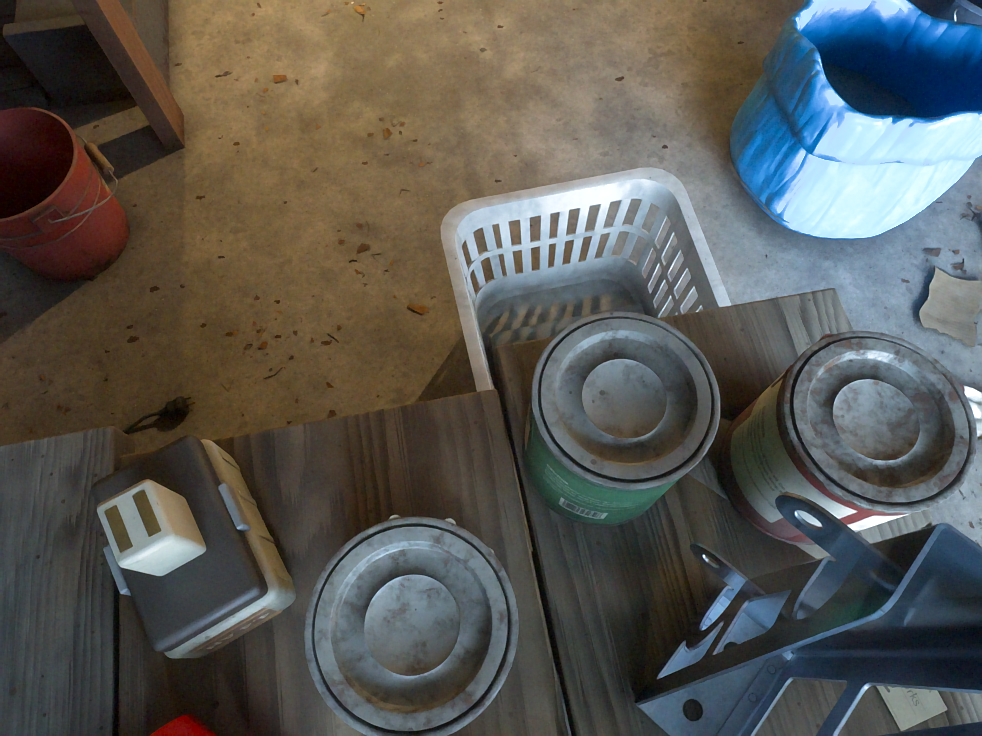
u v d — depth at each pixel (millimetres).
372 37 1630
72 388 1304
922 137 1079
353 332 1350
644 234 1270
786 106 1190
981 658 286
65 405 1292
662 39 1632
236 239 1426
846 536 296
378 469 516
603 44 1626
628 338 425
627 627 476
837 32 1401
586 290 1379
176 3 1667
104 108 1549
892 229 1442
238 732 451
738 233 1437
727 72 1596
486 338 1338
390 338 1345
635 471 389
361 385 1309
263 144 1515
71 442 522
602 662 468
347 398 1300
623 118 1546
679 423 406
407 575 372
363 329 1352
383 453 520
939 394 408
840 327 561
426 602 369
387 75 1588
